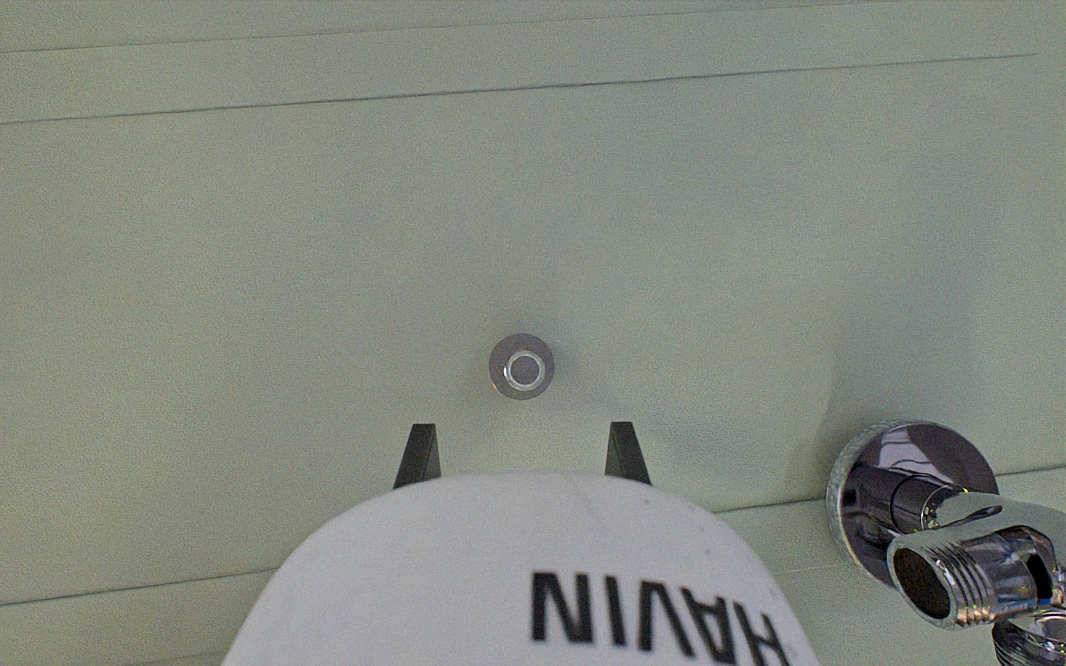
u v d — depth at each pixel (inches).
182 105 6.19
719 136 6.68
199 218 6.18
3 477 5.90
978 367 6.77
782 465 6.53
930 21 6.91
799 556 6.44
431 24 6.49
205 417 6.08
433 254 6.35
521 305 6.40
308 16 6.39
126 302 6.08
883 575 5.82
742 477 6.48
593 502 2.22
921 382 6.71
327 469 6.14
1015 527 4.35
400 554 1.98
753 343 6.58
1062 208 6.96
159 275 6.12
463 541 1.98
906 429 5.92
